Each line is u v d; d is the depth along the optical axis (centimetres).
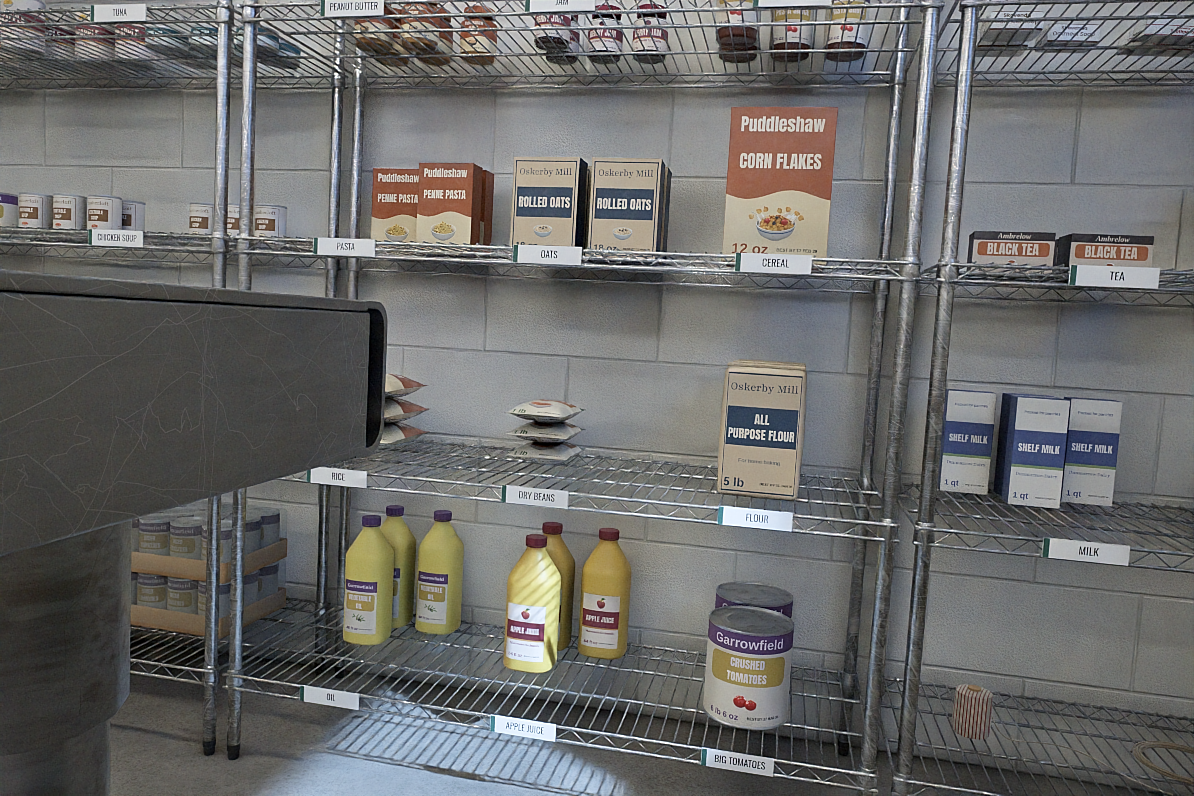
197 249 165.8
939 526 185.5
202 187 218.1
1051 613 181.8
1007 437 167.7
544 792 167.0
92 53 199.3
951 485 173.6
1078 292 174.3
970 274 150.6
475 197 185.0
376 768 172.3
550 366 201.7
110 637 20.1
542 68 197.5
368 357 23.8
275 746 178.8
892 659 189.4
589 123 196.0
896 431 140.8
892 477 141.4
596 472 201.0
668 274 191.8
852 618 185.8
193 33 179.5
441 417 208.3
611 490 200.5
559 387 201.5
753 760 148.6
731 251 162.7
